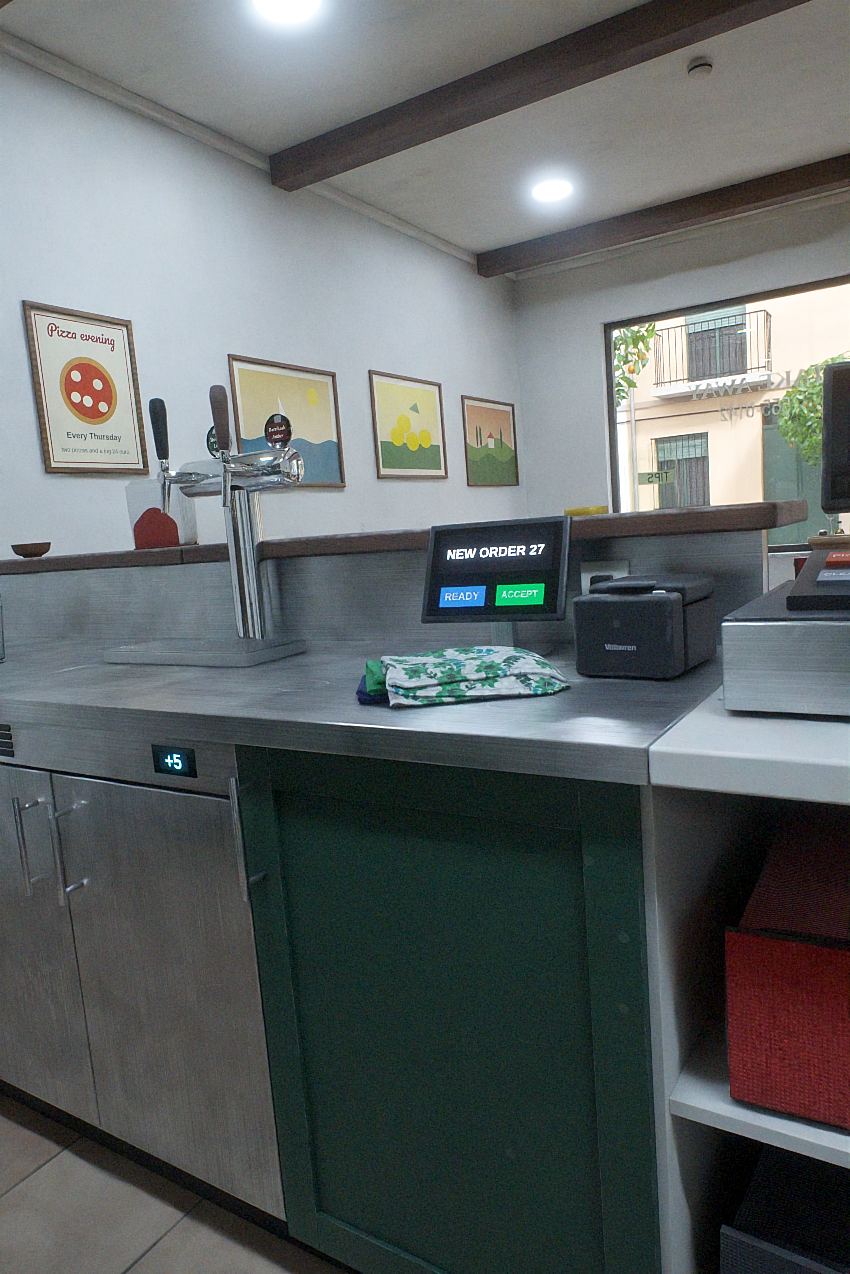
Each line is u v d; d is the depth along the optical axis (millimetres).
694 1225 1005
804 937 837
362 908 1073
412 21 2986
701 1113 893
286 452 1646
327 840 1087
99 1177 1524
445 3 2897
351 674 1334
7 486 2925
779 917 884
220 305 3765
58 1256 1360
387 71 3300
